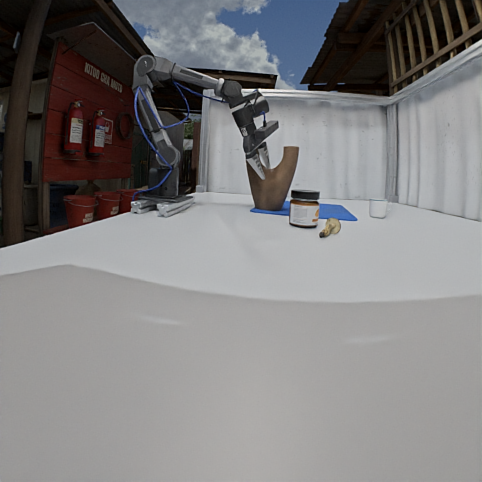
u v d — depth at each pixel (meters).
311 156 1.207
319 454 0.060
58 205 2.490
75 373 0.096
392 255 0.311
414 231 0.454
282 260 0.308
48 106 1.527
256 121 1.247
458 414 0.058
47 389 0.079
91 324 0.143
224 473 0.054
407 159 0.997
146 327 0.152
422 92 0.850
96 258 0.268
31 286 0.174
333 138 1.187
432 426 0.058
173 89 5.437
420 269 0.249
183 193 7.977
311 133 1.207
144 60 0.625
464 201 0.604
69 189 2.585
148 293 0.202
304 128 1.206
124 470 0.050
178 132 10.453
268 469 0.056
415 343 0.122
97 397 0.084
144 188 4.455
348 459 0.055
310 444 0.066
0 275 0.176
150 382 0.102
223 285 0.231
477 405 0.058
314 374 0.110
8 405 0.061
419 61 2.172
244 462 0.059
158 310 0.176
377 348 0.125
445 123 0.707
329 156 1.181
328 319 0.168
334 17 1.613
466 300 0.159
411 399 0.078
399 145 1.056
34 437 0.052
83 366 0.103
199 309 0.184
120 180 2.933
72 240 0.320
